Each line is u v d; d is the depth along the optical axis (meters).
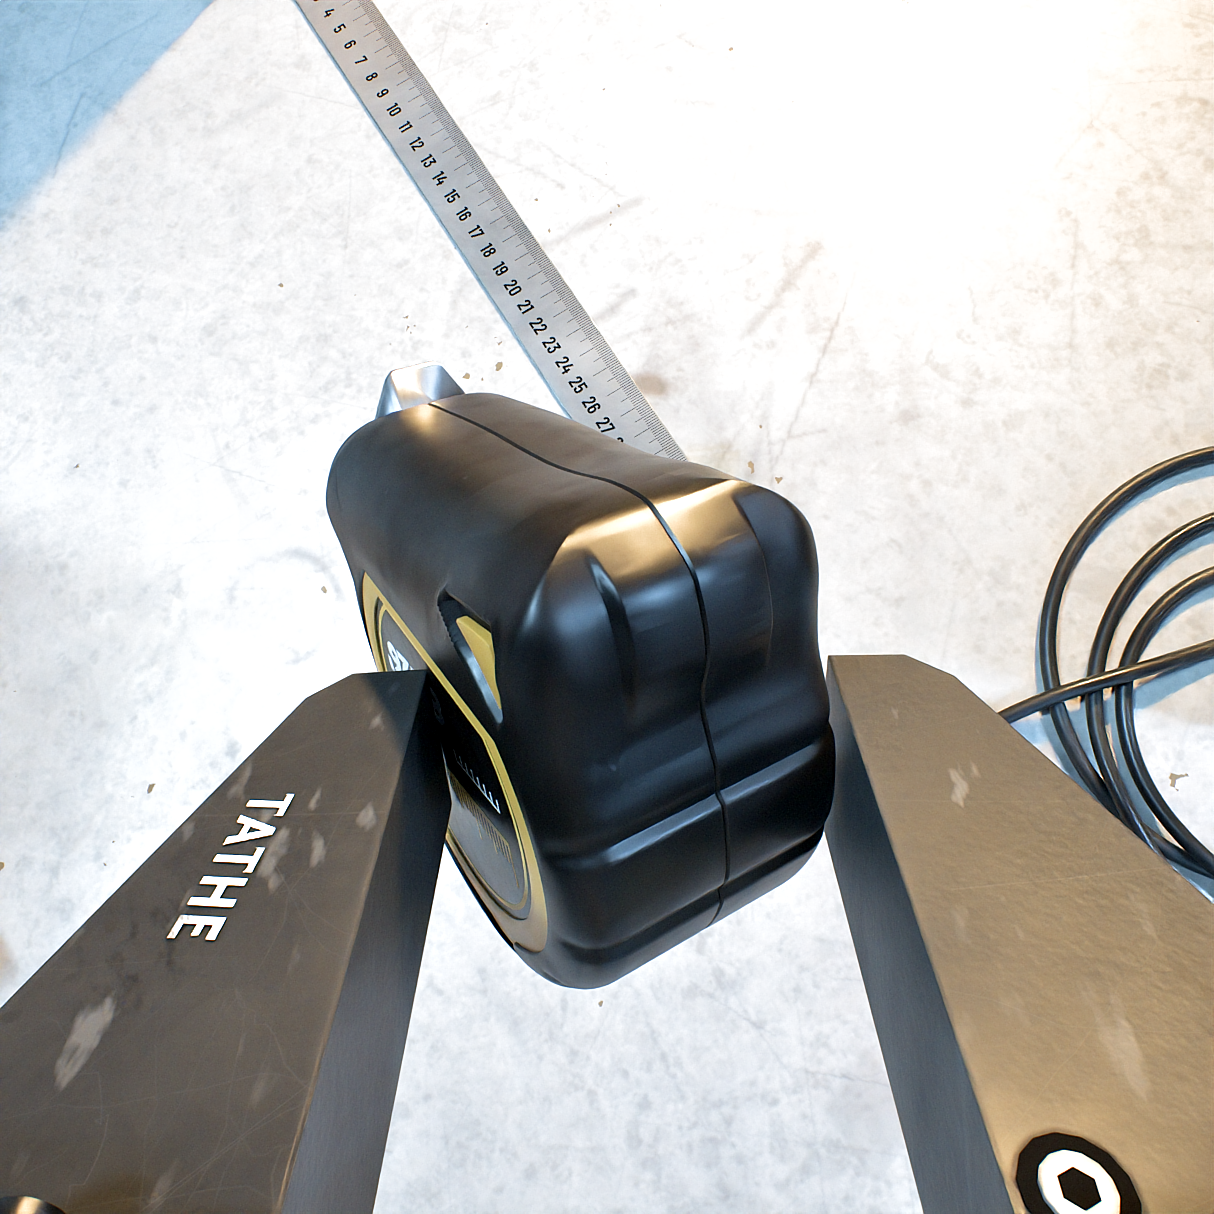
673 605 0.094
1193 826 0.312
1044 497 0.340
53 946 0.333
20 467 0.375
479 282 0.377
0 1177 0.073
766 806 0.111
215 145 0.401
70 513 0.369
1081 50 0.378
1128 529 0.335
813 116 0.381
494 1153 0.307
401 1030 0.106
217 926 0.092
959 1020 0.080
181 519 0.364
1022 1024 0.080
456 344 0.371
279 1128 0.075
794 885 0.318
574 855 0.102
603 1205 0.301
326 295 0.381
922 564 0.338
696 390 0.359
